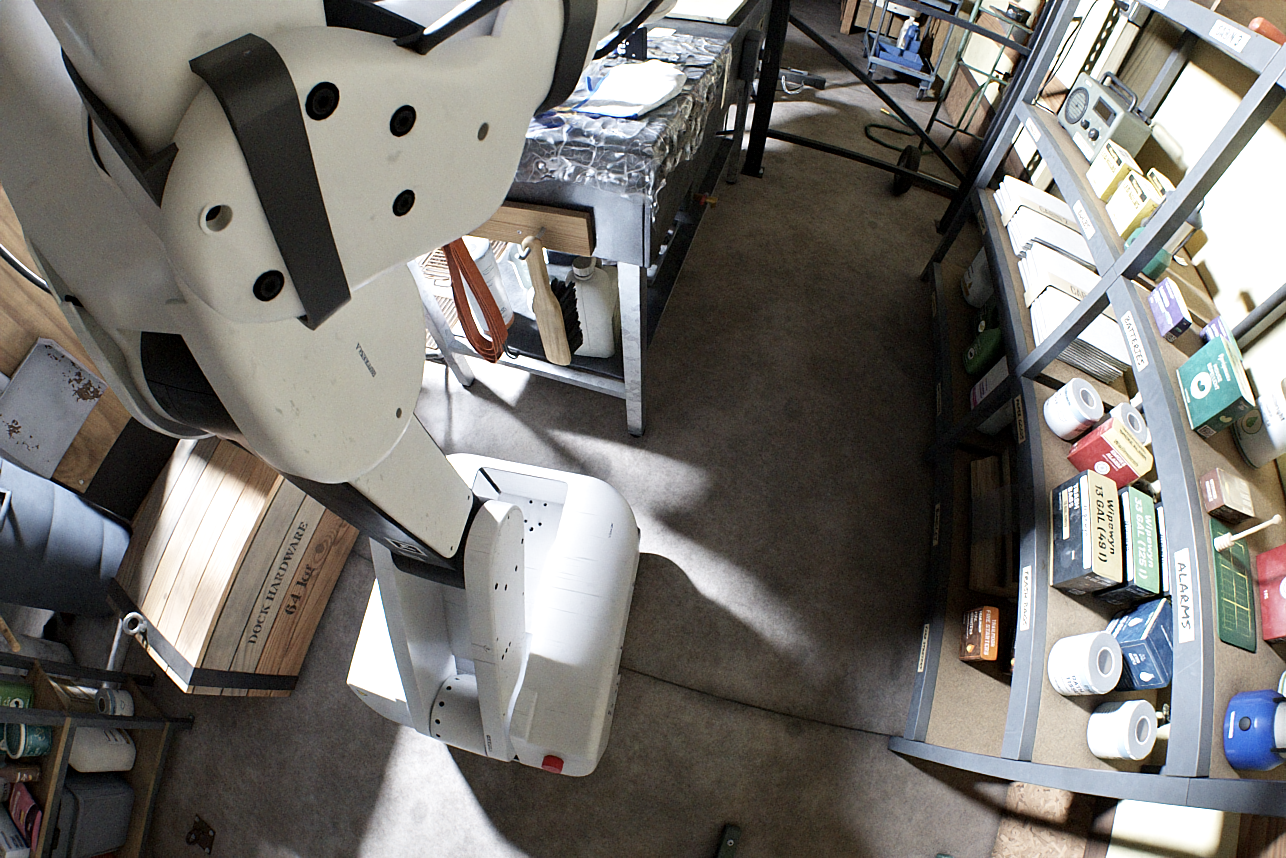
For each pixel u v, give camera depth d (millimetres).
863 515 1281
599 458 1360
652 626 1150
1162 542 612
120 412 814
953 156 2293
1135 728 466
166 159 60
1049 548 726
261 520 822
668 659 1112
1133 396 891
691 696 1070
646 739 1022
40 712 436
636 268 791
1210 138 540
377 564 587
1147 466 641
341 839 846
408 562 574
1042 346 840
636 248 714
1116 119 660
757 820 924
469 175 154
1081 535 644
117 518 1140
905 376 1505
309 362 208
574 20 156
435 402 1445
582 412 1428
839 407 1444
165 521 790
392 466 384
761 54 987
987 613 940
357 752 966
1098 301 660
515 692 731
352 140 97
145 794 699
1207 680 283
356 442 259
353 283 136
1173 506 417
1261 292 458
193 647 670
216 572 748
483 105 134
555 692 745
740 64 1000
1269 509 373
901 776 951
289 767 920
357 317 240
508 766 982
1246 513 339
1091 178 744
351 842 846
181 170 63
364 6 92
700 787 966
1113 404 883
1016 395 919
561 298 822
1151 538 606
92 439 744
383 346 271
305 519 960
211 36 54
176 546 765
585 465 1350
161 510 801
